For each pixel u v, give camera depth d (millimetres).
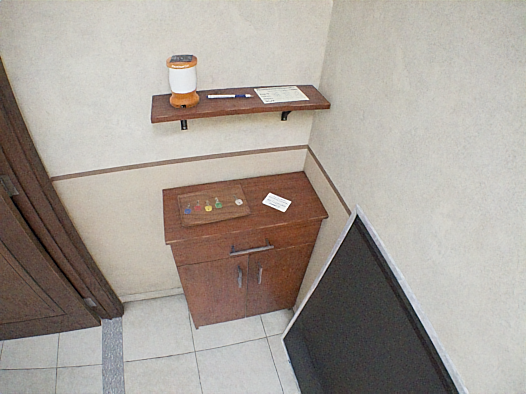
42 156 884
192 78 769
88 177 1000
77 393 1198
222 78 901
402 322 687
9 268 977
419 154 595
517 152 369
